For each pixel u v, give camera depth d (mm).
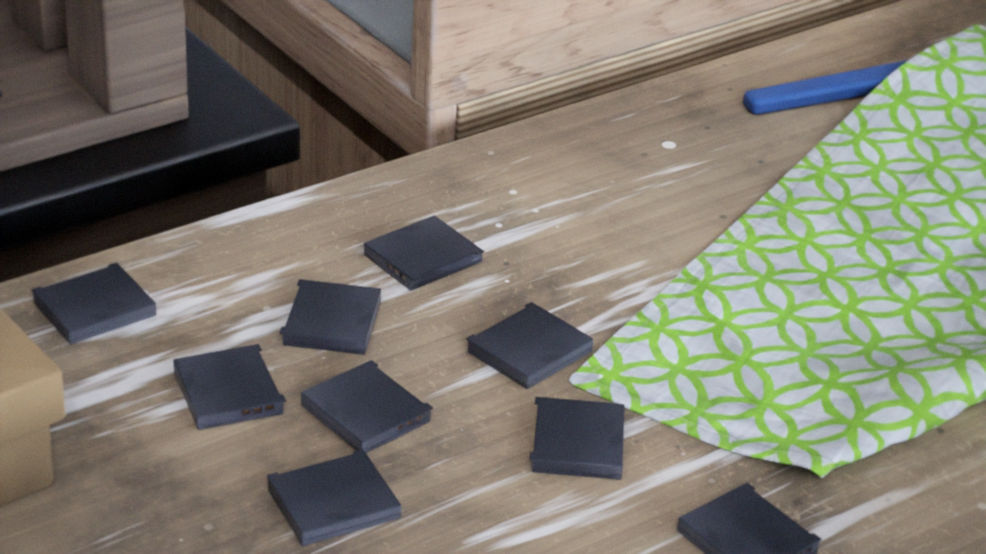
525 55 1068
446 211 967
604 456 815
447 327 892
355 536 781
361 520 781
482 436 833
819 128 1047
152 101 1006
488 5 1036
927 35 1135
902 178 1008
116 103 994
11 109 996
